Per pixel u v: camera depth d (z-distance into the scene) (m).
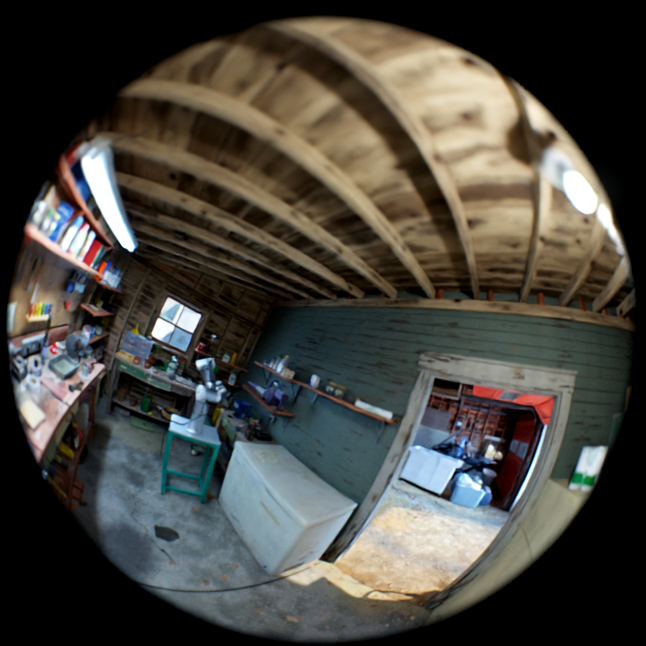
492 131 0.189
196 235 1.268
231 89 0.224
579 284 0.362
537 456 1.553
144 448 1.332
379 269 1.499
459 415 5.542
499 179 0.355
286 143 0.458
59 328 0.507
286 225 1.169
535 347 0.796
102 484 0.428
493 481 3.228
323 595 0.421
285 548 0.676
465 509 1.905
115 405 1.493
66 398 0.331
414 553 0.979
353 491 1.236
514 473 2.176
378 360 1.690
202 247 1.639
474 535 1.026
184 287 2.433
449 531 1.314
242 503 1.079
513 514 0.373
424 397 1.271
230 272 2.256
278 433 2.084
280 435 2.049
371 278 1.518
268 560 0.654
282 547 0.689
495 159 0.287
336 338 2.143
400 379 1.471
